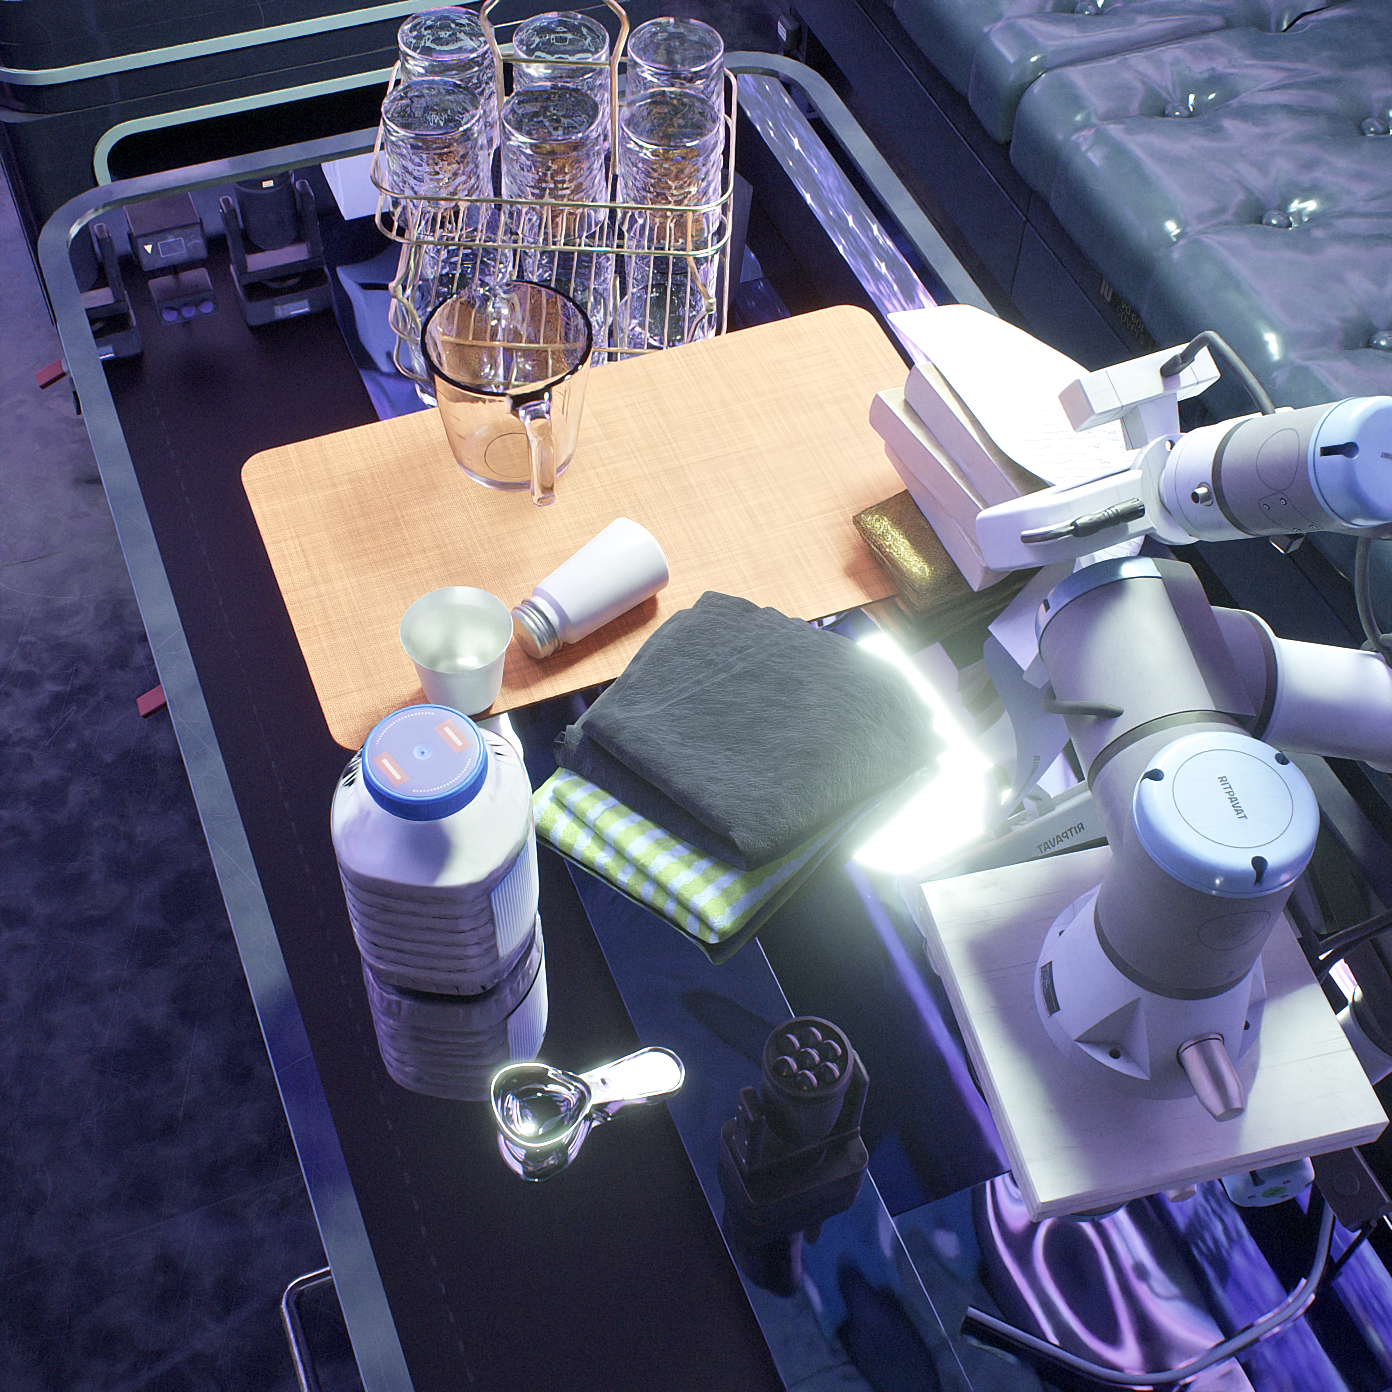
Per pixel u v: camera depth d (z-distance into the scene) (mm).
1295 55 2008
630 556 1253
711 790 1134
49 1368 1561
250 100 1860
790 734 1164
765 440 1393
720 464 1377
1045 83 1979
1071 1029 1062
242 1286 1606
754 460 1380
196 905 1832
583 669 1257
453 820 1029
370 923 1048
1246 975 1025
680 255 1444
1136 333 2000
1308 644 1092
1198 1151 1048
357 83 1890
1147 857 949
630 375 1431
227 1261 1619
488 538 1327
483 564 1312
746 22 2763
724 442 1391
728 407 1413
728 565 1317
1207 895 935
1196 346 1037
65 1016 1756
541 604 1240
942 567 1270
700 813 1130
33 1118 1694
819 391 1426
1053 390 1269
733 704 1182
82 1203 1647
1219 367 1785
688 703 1182
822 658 1214
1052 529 1020
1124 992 1027
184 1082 1719
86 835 1877
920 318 1301
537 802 1178
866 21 2409
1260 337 1749
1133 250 1871
